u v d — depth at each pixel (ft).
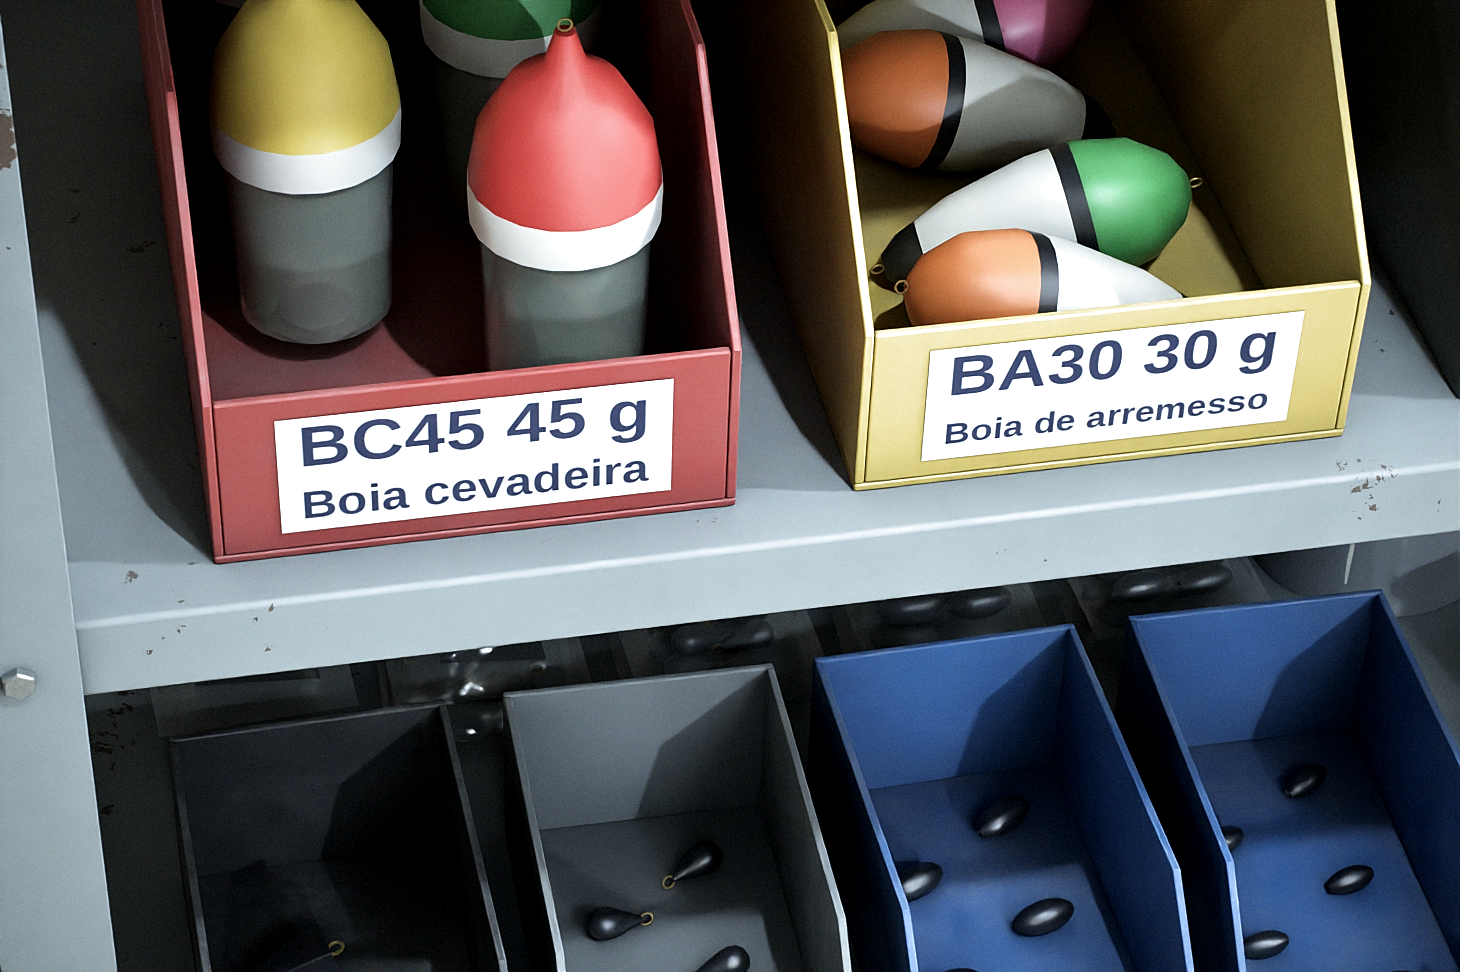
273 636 3.276
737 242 3.686
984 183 3.572
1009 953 4.251
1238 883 4.349
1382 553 4.664
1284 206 3.541
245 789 4.225
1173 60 3.839
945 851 4.375
